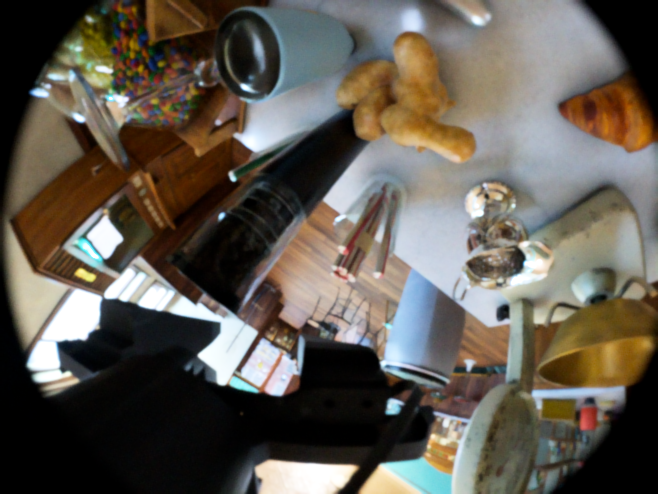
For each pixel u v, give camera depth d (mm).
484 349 2490
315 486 2837
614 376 116
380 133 180
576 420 663
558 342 129
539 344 847
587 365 152
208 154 1488
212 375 62
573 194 162
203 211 1817
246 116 306
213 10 122
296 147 154
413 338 1098
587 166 135
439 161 232
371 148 262
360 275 2395
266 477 2506
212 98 229
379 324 3374
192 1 98
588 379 145
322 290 3307
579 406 607
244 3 141
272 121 295
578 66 87
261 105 279
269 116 290
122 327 62
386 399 53
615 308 91
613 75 68
